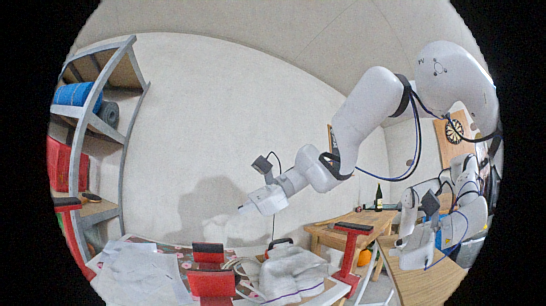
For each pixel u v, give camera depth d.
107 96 0.332
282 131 0.937
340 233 0.633
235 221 0.660
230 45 0.885
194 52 0.720
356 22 0.578
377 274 0.656
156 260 0.250
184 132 0.627
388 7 0.304
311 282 0.237
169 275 0.211
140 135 0.485
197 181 0.615
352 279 0.270
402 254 0.111
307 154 0.340
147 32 0.483
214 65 0.785
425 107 0.118
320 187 0.313
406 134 1.771
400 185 1.761
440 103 0.069
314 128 1.105
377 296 0.404
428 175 1.238
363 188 1.351
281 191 0.298
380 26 0.513
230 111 0.784
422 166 1.387
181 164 0.590
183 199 0.556
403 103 0.151
